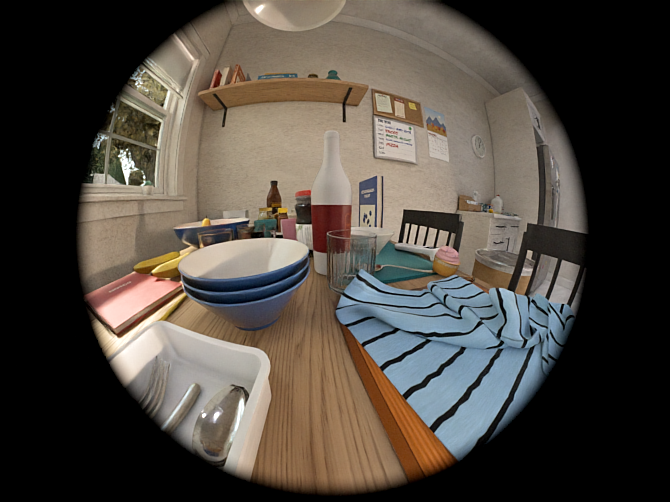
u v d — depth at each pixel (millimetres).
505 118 992
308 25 269
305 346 140
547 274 1081
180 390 57
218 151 939
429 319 144
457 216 490
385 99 1042
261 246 238
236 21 576
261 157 1012
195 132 806
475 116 1216
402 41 914
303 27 274
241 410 60
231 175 997
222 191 1006
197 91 663
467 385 67
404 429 52
